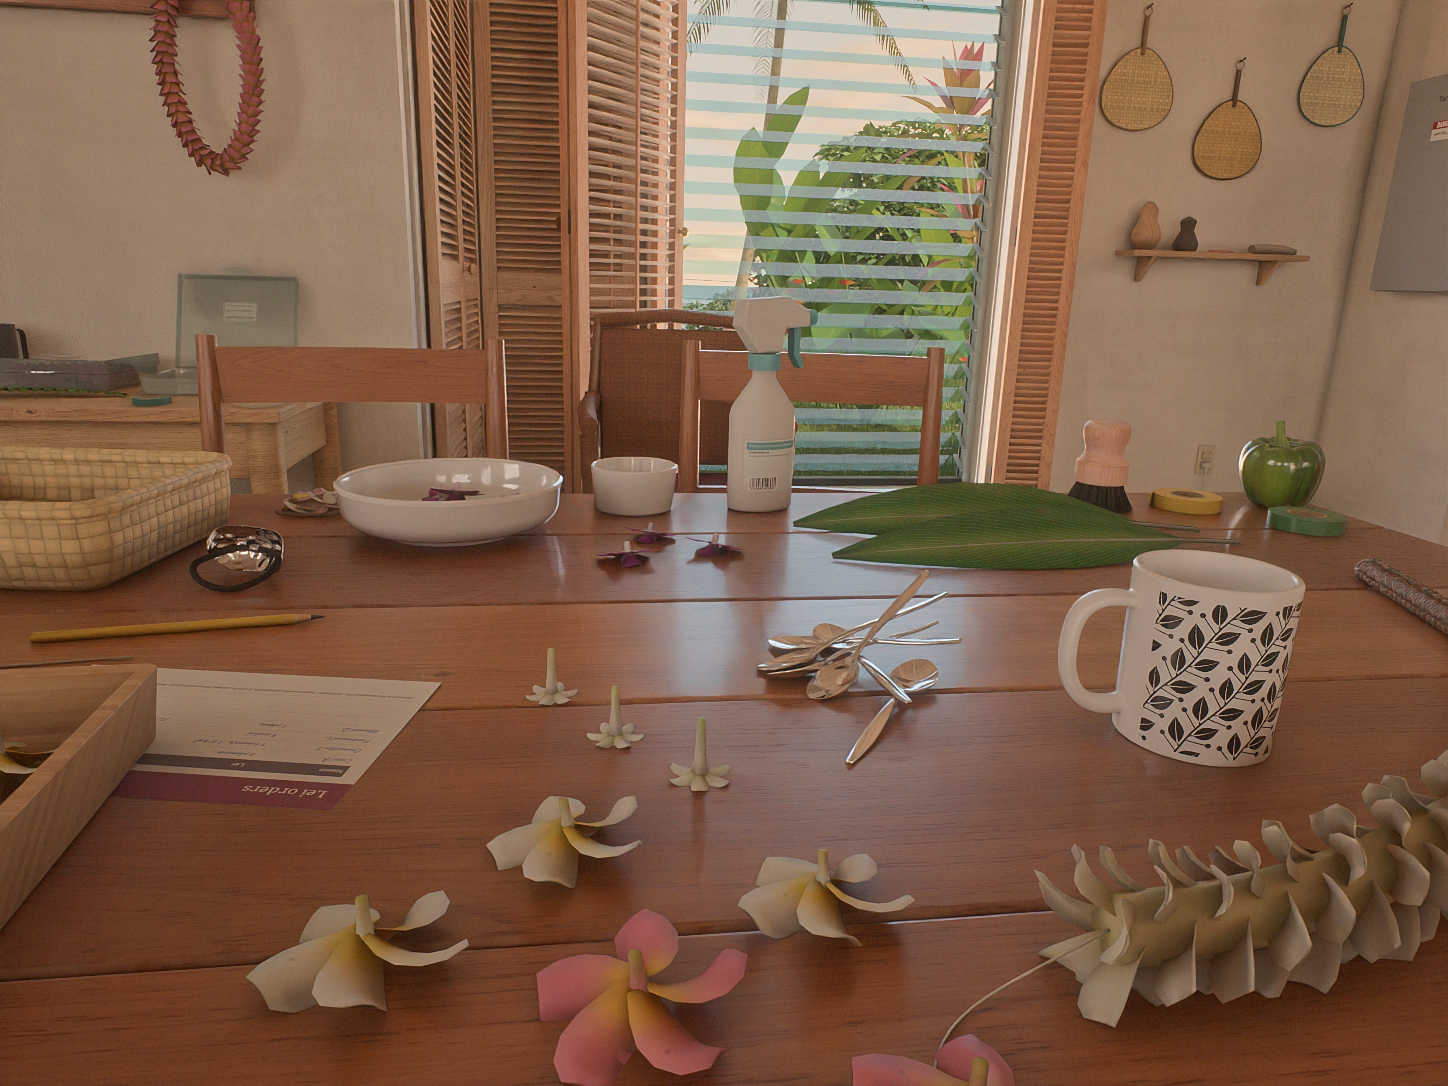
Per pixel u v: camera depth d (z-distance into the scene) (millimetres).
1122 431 1032
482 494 939
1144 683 502
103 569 696
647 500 967
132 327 2105
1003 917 367
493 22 3040
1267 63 3426
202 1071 286
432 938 347
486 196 3134
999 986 331
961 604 731
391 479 949
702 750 459
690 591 742
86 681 466
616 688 493
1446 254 3141
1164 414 3733
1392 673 620
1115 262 3544
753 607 710
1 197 2005
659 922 337
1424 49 3345
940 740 510
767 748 495
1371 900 346
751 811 436
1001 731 522
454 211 2595
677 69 2980
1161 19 3335
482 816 425
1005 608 724
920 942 352
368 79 2041
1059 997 327
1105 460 1041
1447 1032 316
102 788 419
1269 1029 315
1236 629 469
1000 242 3463
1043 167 3287
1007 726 528
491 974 329
